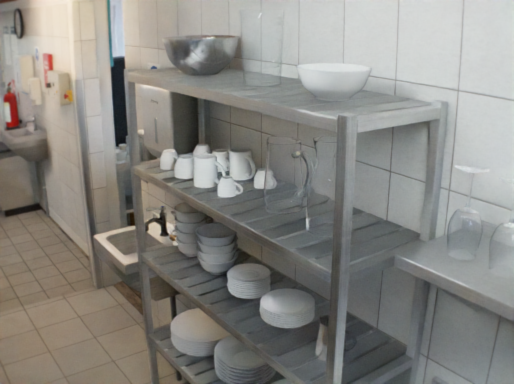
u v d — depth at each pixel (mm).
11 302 3782
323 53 1656
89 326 3526
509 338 1306
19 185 5353
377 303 1678
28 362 3122
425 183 1402
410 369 1566
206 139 2274
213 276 2040
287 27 1764
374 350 1727
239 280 1860
